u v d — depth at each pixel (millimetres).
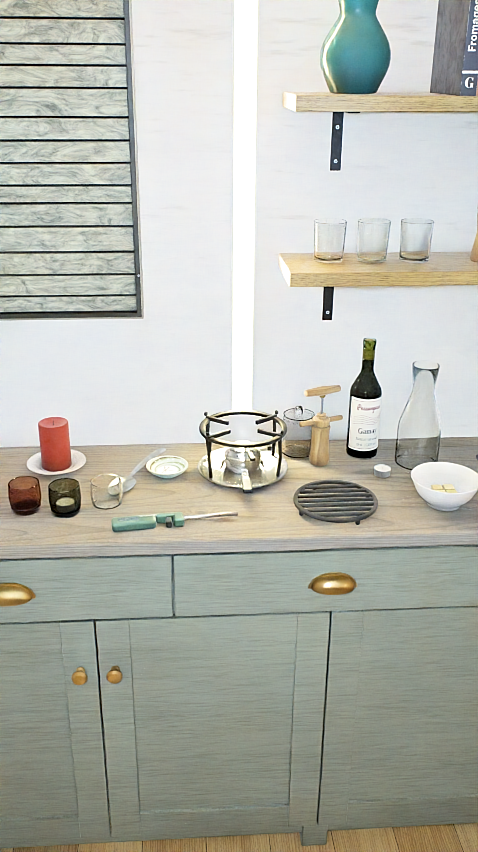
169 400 2004
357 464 1942
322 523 1691
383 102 1571
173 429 2036
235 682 1820
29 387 1966
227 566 1686
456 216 1870
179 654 1779
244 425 2044
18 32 1631
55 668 1771
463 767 1973
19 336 1913
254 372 1984
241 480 1800
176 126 1751
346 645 1790
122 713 1824
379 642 1803
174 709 1840
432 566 1721
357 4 1558
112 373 1966
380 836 2091
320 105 1565
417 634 1791
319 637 1776
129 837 2013
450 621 1783
